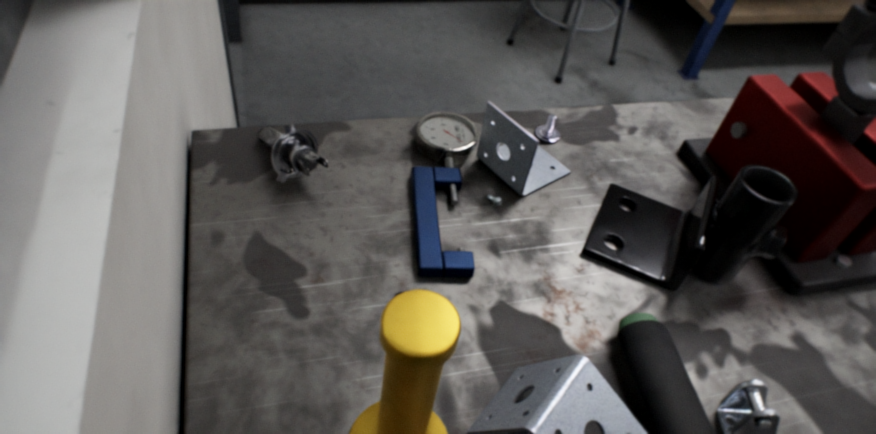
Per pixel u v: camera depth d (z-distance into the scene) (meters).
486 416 0.366
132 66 0.339
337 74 2.176
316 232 0.465
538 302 0.442
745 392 0.376
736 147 0.526
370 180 0.511
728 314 0.454
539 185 0.526
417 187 0.494
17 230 0.250
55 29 0.352
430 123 0.553
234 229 0.458
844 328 0.457
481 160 0.538
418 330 0.247
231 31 2.213
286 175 0.496
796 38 2.781
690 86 2.388
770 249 0.441
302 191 0.493
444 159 0.531
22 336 0.218
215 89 0.892
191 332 0.394
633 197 0.521
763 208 0.414
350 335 0.405
